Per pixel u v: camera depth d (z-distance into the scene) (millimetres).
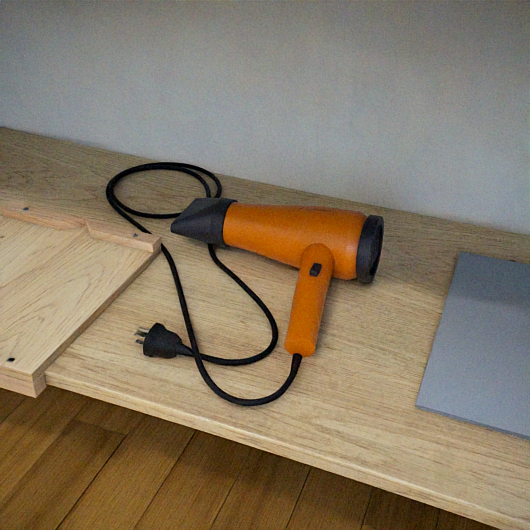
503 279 873
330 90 1016
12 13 1144
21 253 875
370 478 631
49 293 809
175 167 1104
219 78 1070
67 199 1017
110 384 706
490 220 1030
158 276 865
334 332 786
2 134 1191
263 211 867
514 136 959
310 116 1047
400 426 672
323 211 845
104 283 828
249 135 1100
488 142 974
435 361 741
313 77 1016
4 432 973
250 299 832
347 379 723
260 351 754
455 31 919
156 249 895
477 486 619
